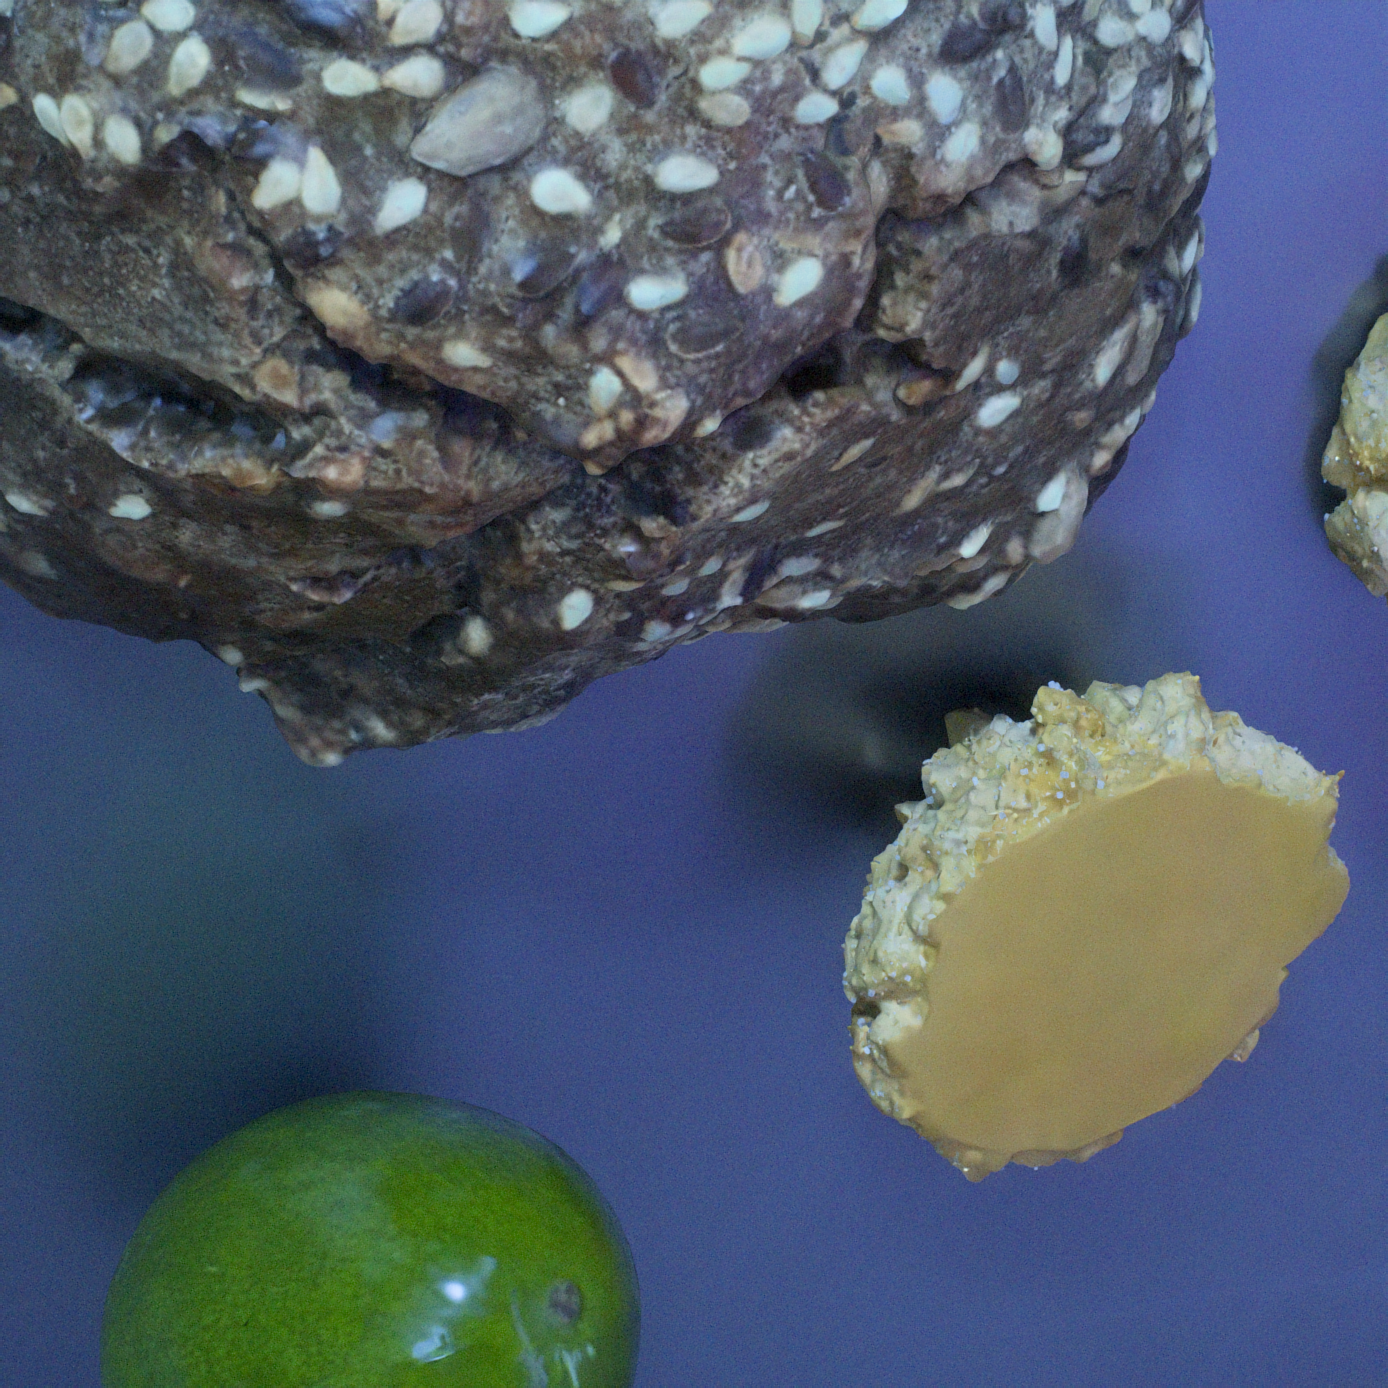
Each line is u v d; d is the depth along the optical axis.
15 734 0.256
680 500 0.218
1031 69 0.212
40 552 0.227
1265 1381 0.399
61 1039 0.278
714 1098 0.320
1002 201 0.218
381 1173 0.258
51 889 0.267
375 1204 0.255
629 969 0.303
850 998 0.286
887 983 0.278
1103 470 0.254
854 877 0.309
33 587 0.234
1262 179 0.276
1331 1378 0.405
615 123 0.198
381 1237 0.253
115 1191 0.292
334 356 0.204
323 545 0.219
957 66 0.207
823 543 0.238
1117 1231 0.364
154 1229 0.273
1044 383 0.238
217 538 0.218
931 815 0.280
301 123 0.193
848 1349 0.357
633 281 0.201
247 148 0.193
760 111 0.200
